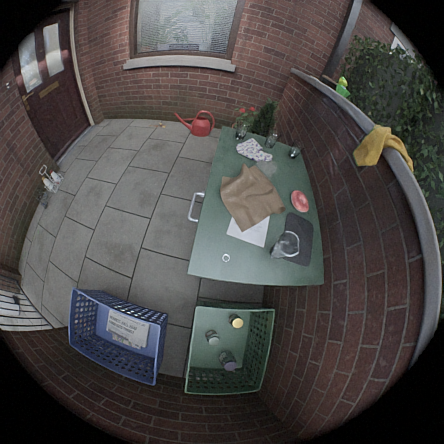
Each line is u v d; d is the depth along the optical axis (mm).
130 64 924
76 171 1088
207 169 1324
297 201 511
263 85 1126
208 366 549
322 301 380
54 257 654
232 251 410
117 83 1138
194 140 1515
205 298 806
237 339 678
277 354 441
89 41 471
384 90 253
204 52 912
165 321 628
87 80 906
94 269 736
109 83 1113
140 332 588
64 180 1008
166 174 1228
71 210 890
